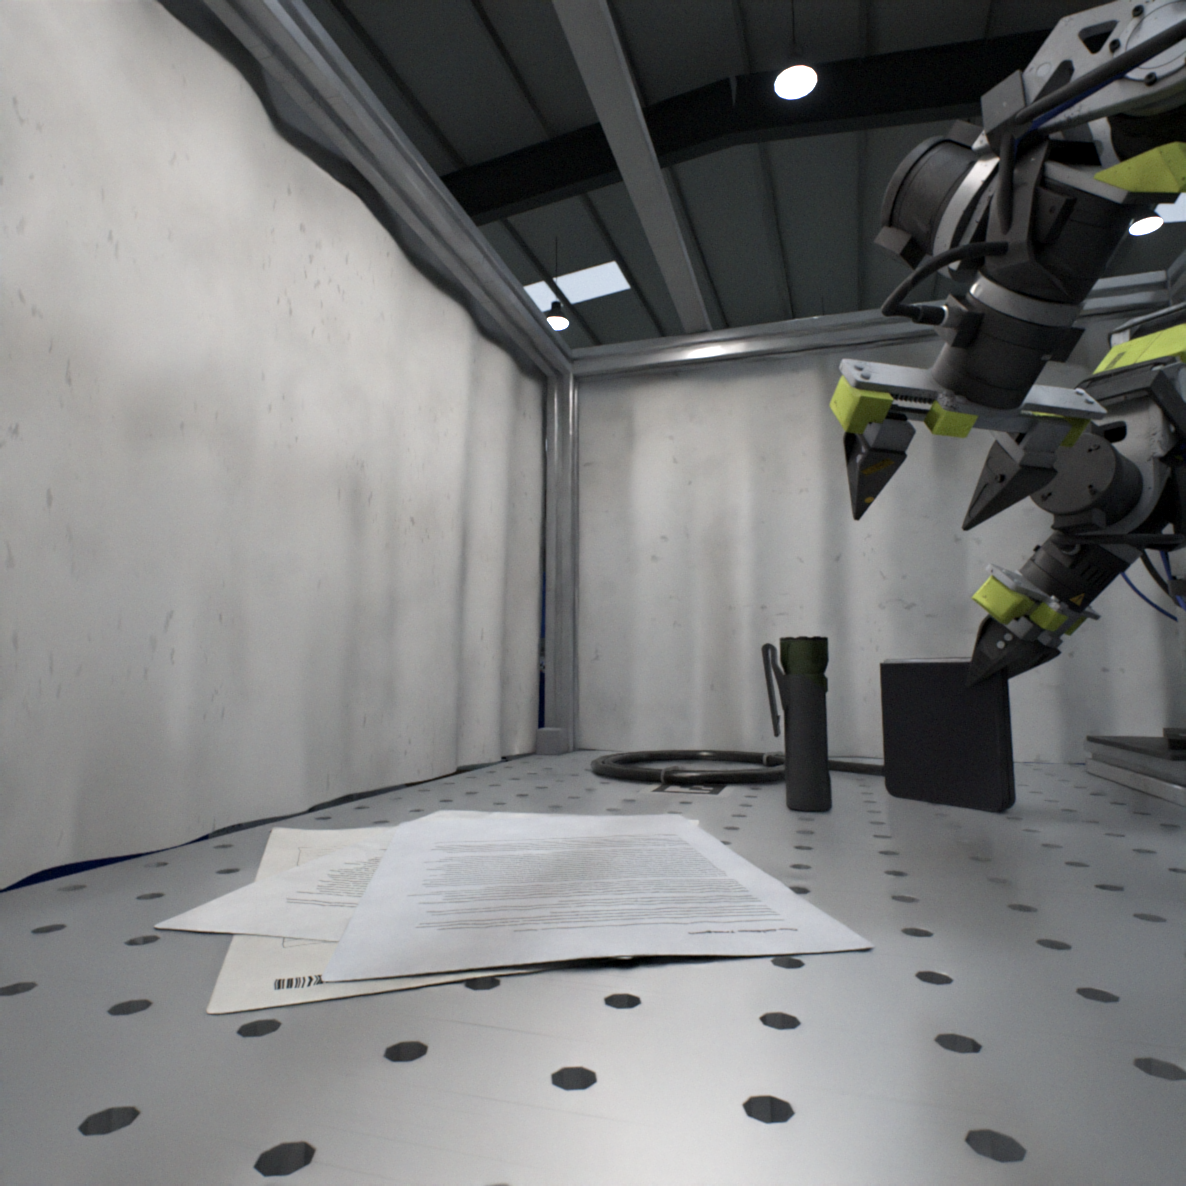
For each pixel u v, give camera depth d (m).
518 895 0.360
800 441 1.103
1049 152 0.361
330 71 0.591
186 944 0.301
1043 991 0.255
